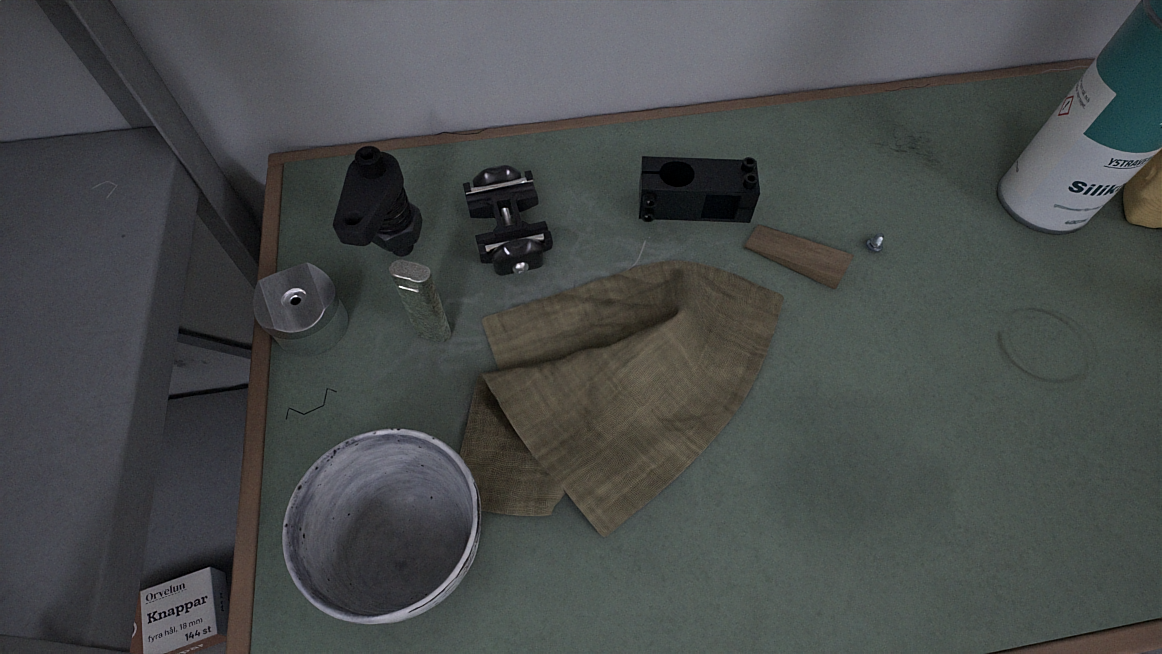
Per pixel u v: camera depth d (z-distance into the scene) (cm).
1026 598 36.2
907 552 37.4
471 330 44.3
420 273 37.9
